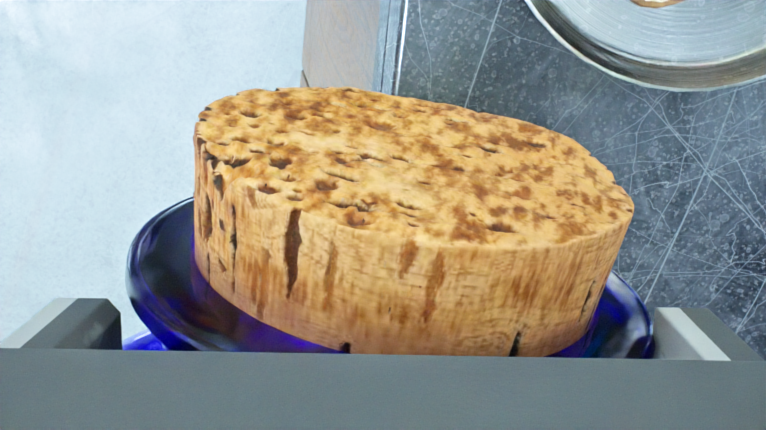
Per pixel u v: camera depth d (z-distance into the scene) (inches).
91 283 55.65
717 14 20.60
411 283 5.63
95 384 3.88
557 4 20.19
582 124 21.02
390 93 20.55
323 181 6.04
